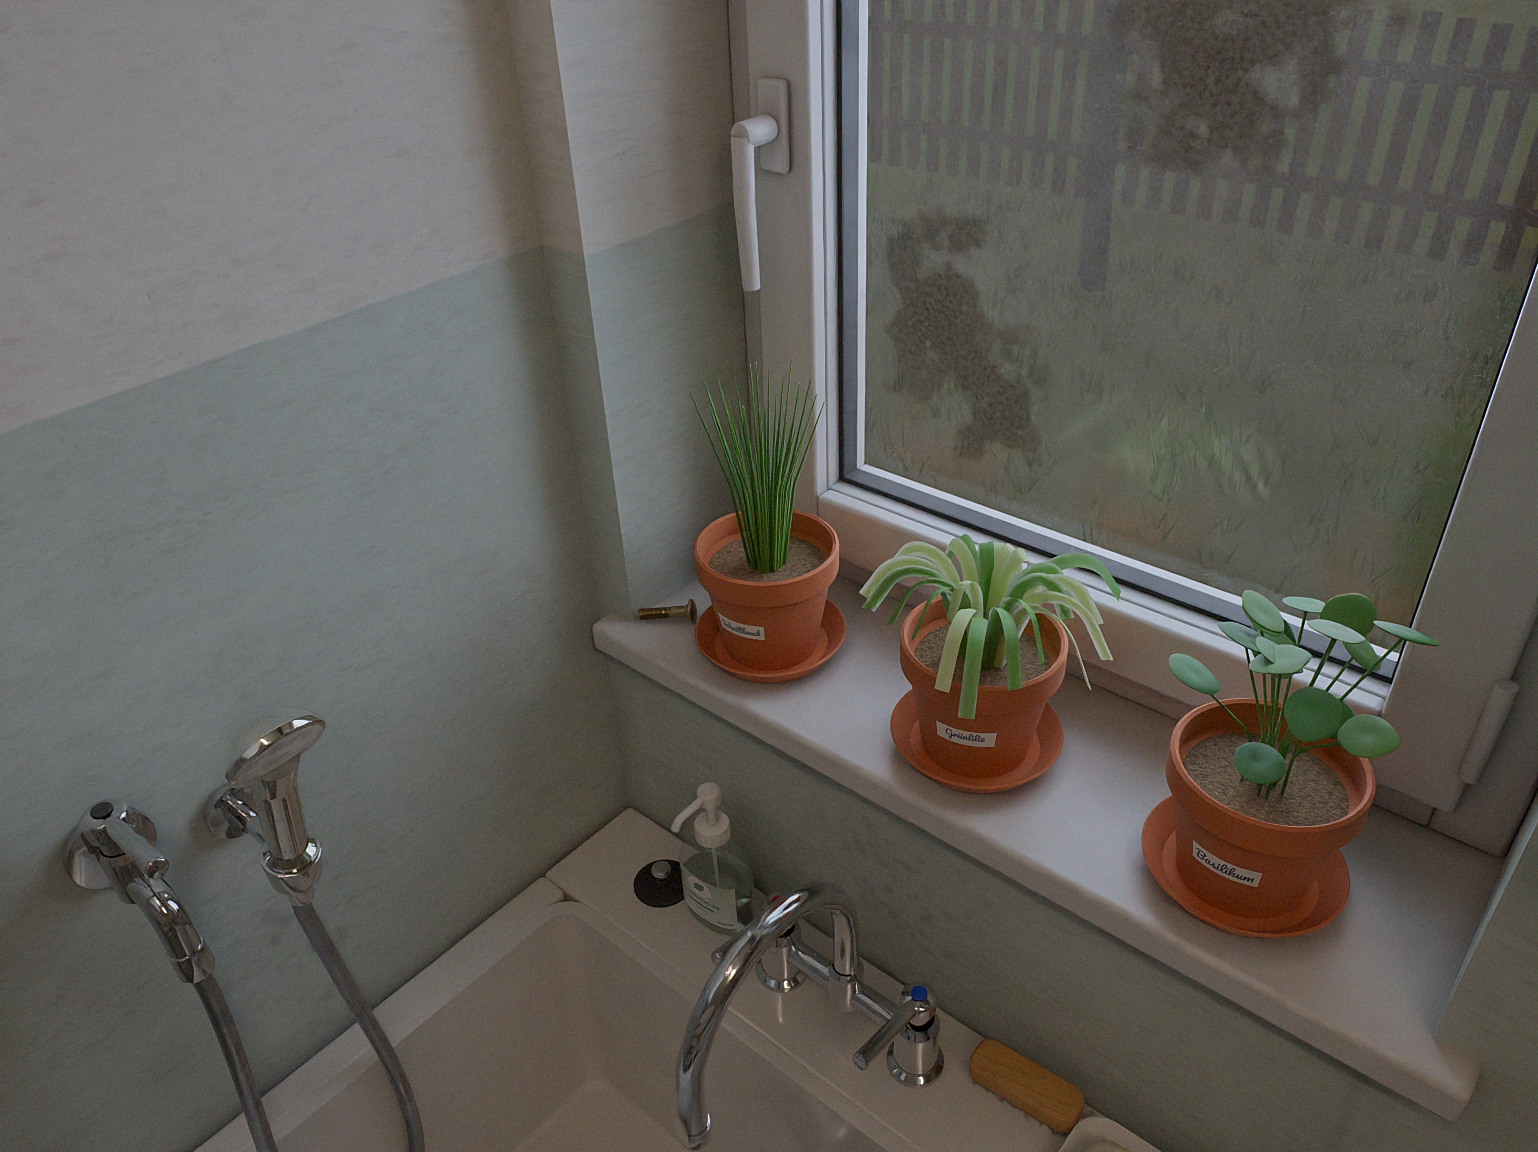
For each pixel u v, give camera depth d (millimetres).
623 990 1125
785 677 970
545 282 916
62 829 761
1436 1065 668
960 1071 968
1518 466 650
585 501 1030
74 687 735
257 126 702
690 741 1102
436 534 919
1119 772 879
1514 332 624
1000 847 824
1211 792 736
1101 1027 887
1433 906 763
